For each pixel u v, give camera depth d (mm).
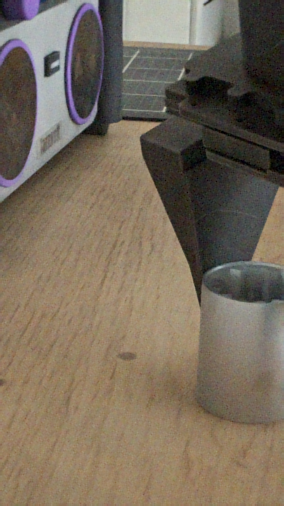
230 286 411
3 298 492
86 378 424
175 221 399
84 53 670
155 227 582
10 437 381
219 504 346
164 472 363
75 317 475
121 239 564
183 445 379
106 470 363
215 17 2408
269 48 351
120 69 728
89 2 679
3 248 549
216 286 394
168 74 922
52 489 351
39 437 382
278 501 347
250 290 412
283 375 389
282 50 348
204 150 385
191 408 404
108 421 393
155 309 485
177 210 395
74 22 646
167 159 384
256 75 364
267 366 385
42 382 420
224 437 385
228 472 363
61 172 669
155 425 392
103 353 444
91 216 596
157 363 437
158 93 856
